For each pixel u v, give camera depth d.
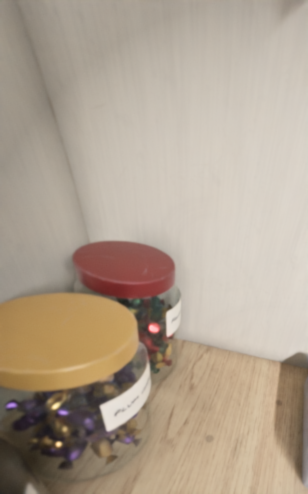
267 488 0.324
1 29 0.228
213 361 0.442
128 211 0.327
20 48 0.242
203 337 0.455
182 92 0.260
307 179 0.303
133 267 0.289
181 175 0.302
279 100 0.262
